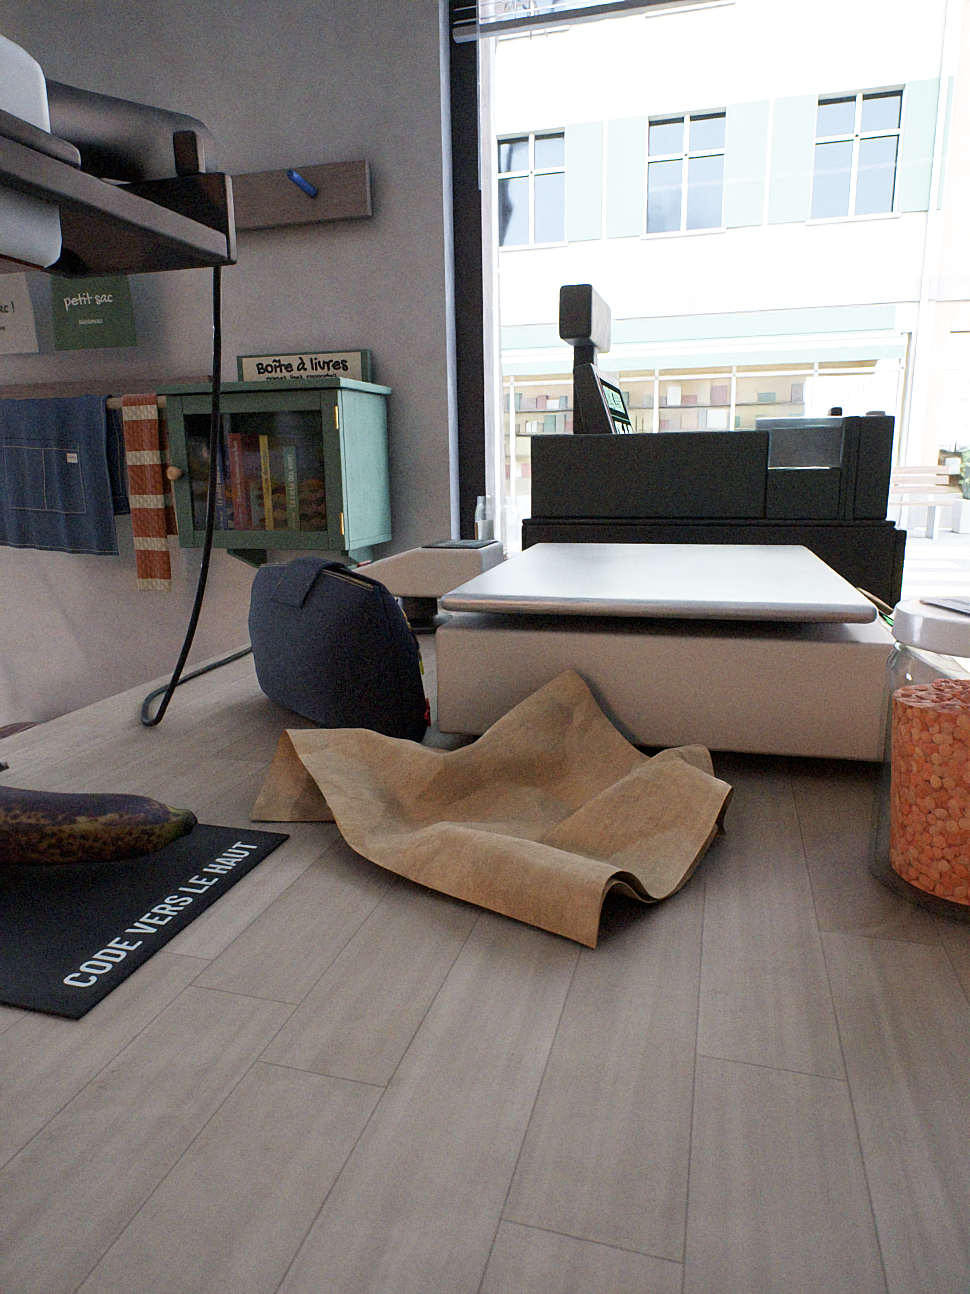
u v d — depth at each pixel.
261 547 1.592
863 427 0.850
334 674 0.500
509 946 0.303
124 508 1.812
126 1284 0.181
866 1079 0.236
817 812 0.413
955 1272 0.180
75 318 1.777
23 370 1.947
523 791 0.417
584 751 0.439
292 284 1.723
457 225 1.664
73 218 0.392
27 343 1.825
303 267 1.708
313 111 1.637
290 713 0.589
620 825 0.363
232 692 0.645
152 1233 0.192
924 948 0.298
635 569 0.567
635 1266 0.183
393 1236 0.191
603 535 0.942
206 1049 0.253
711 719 0.459
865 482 0.860
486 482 1.762
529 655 0.476
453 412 1.719
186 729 0.557
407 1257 0.186
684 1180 0.204
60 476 1.789
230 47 1.655
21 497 1.844
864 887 0.341
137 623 2.008
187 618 1.966
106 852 0.354
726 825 0.400
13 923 0.321
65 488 1.799
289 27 1.615
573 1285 0.179
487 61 1.637
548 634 0.472
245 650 0.771
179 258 0.381
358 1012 0.268
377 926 0.318
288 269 1.718
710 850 0.375
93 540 1.815
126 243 0.387
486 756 0.408
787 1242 0.188
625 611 0.453
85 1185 0.206
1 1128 0.224
